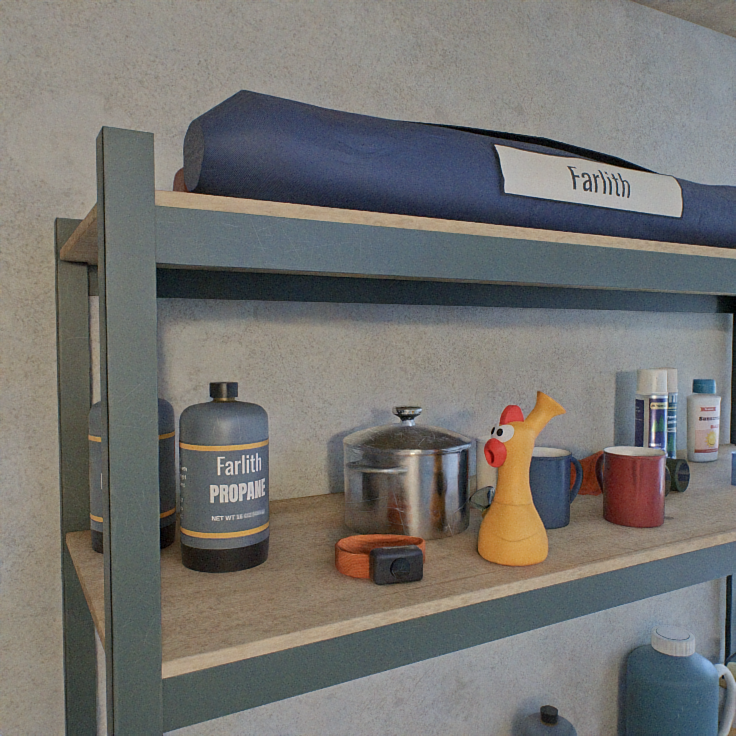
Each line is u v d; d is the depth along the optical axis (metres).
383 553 0.675
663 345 1.471
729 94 1.547
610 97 1.362
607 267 0.731
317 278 1.048
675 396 1.301
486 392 1.238
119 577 0.494
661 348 1.468
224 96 0.980
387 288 1.110
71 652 0.868
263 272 0.996
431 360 1.175
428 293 1.150
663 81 1.437
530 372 1.288
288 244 0.551
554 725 1.197
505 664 1.286
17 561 0.873
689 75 1.477
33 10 0.857
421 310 1.161
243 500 0.717
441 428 0.891
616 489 0.890
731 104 1.552
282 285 1.021
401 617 0.620
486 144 0.703
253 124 0.563
